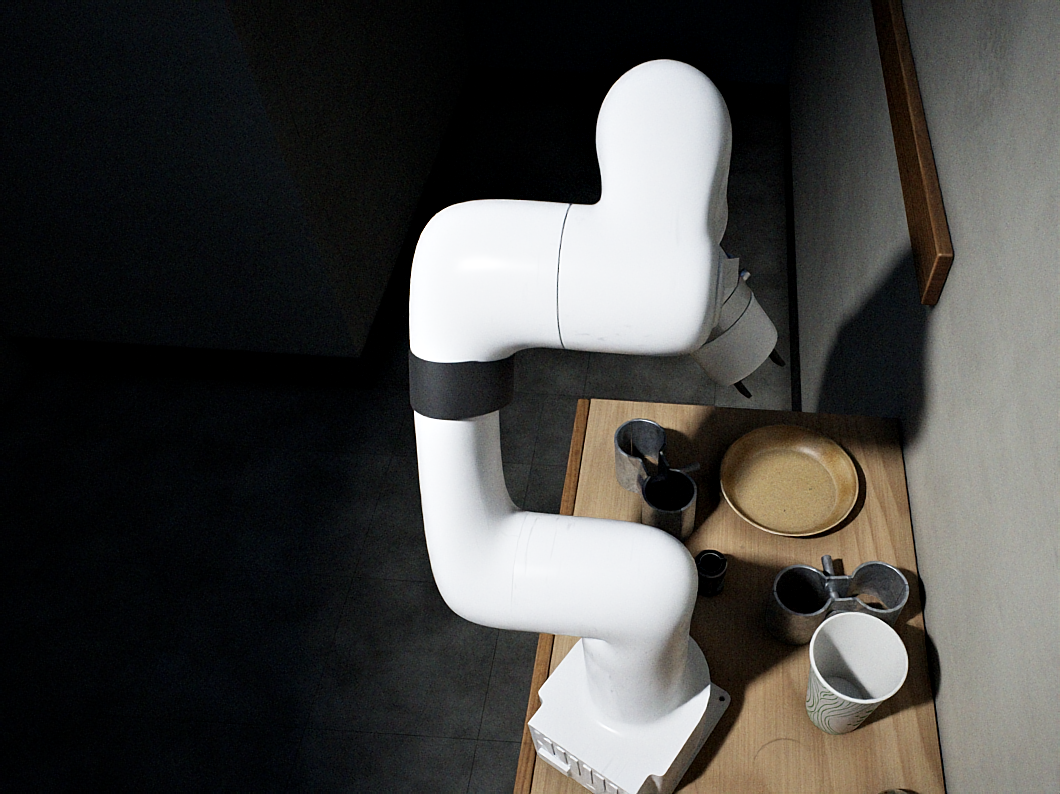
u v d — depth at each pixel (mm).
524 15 2493
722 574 814
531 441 1892
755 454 944
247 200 1567
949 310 824
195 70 1369
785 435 948
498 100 2694
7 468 1806
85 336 1884
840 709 700
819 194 1782
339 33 1682
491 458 525
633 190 445
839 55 1628
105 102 1424
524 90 2673
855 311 1303
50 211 1613
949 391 808
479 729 1508
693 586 555
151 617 1615
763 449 947
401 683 1553
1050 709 551
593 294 445
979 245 748
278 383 1967
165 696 1525
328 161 1670
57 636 1586
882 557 876
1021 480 622
